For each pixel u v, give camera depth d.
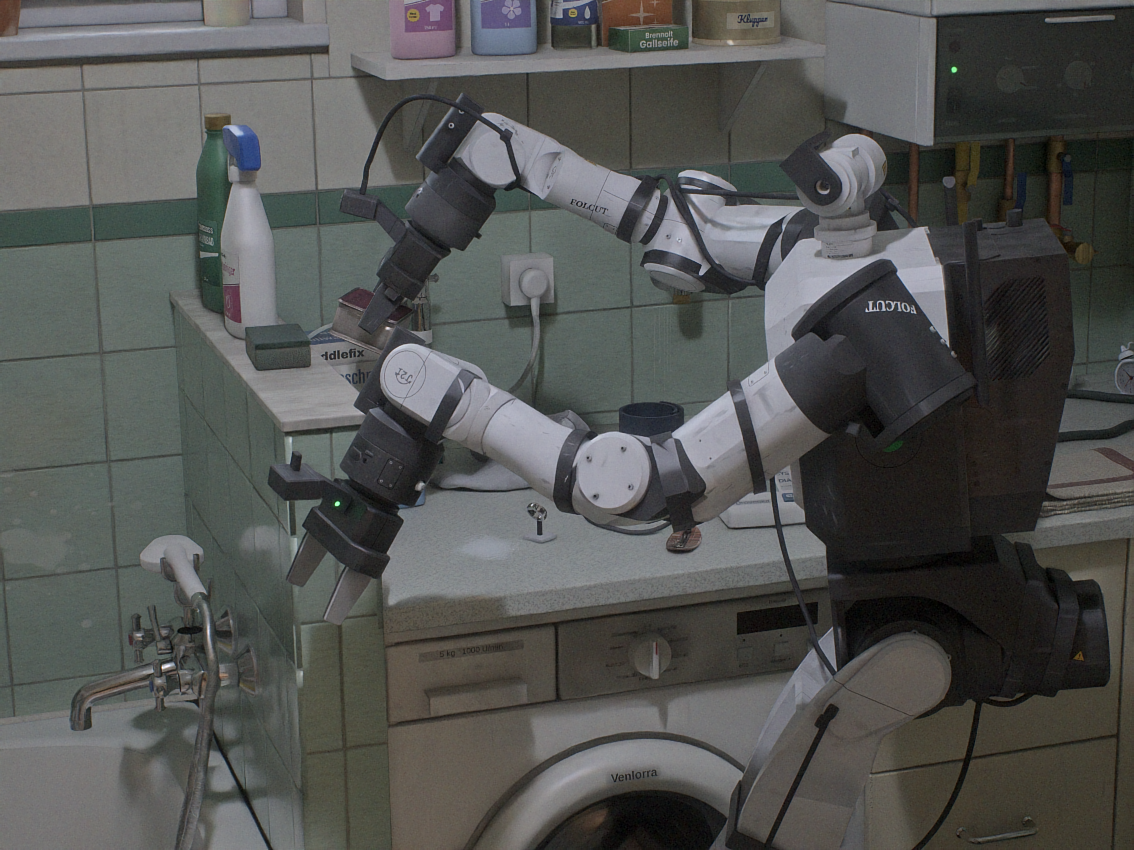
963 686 2.358
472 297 3.234
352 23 3.084
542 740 2.772
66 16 3.060
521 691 2.713
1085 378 3.573
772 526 2.858
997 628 2.333
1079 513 2.893
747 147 3.316
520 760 2.769
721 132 3.297
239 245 2.759
